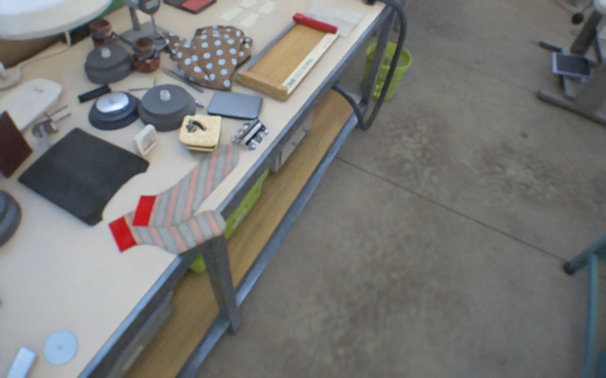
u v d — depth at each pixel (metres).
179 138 0.768
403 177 1.749
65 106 0.757
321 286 1.345
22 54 0.906
